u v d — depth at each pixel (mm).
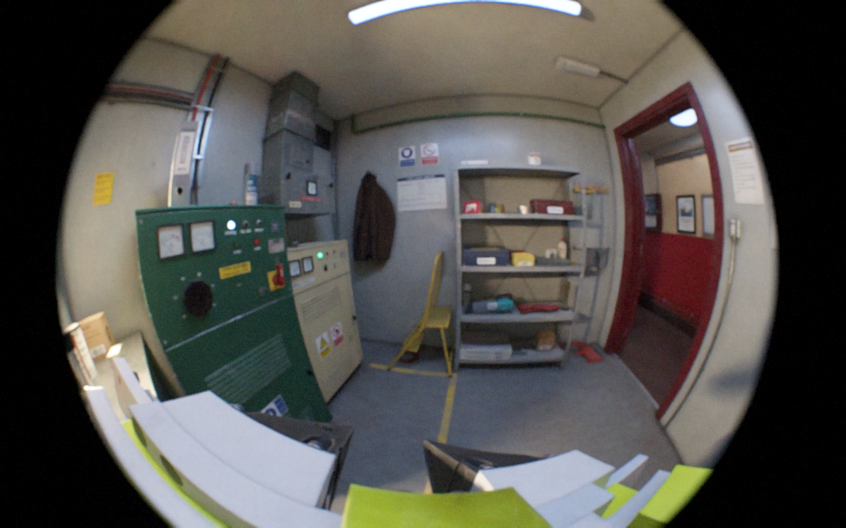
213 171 680
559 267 1203
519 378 1326
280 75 811
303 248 1018
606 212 1286
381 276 1913
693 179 681
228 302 494
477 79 1146
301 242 1475
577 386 1060
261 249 644
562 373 1251
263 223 646
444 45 791
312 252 1097
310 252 1080
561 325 1576
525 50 709
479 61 923
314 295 1108
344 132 1728
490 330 1755
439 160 1586
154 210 218
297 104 952
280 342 710
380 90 1301
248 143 866
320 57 771
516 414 989
